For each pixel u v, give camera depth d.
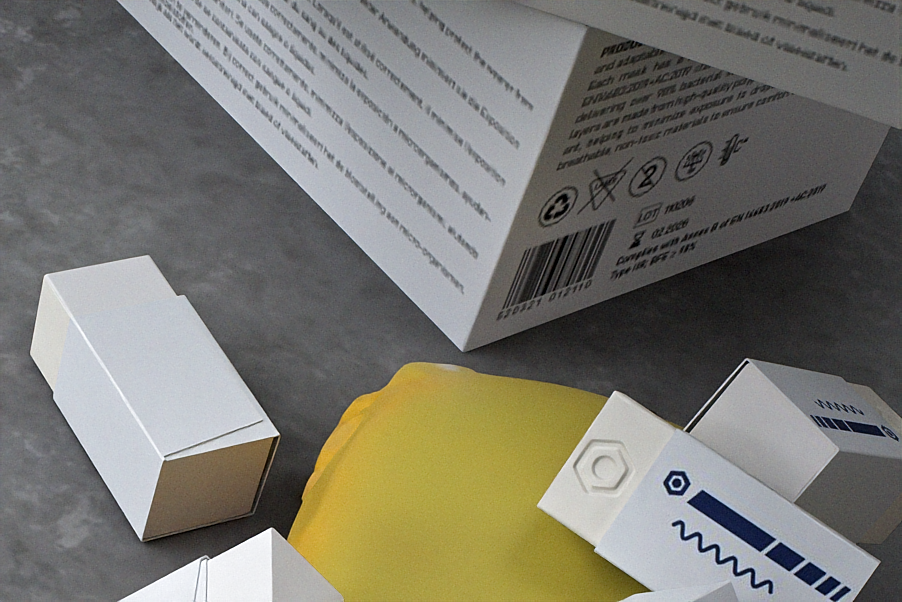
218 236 0.417
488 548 0.334
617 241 0.412
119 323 0.370
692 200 0.417
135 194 0.420
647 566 0.322
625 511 0.323
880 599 0.387
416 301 0.414
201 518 0.368
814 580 0.316
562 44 0.364
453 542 0.334
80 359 0.369
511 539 0.336
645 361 0.416
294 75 0.421
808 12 0.345
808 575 0.316
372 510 0.338
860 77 0.350
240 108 0.437
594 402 0.363
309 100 0.420
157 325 0.371
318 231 0.423
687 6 0.350
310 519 0.342
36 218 0.411
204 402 0.361
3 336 0.390
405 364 0.404
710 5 0.349
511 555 0.334
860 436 0.346
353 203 0.419
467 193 0.394
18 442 0.375
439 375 0.366
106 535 0.365
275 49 0.423
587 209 0.398
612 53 0.368
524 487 0.343
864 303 0.438
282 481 0.380
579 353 0.414
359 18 0.401
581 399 0.363
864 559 0.313
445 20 0.384
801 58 0.351
